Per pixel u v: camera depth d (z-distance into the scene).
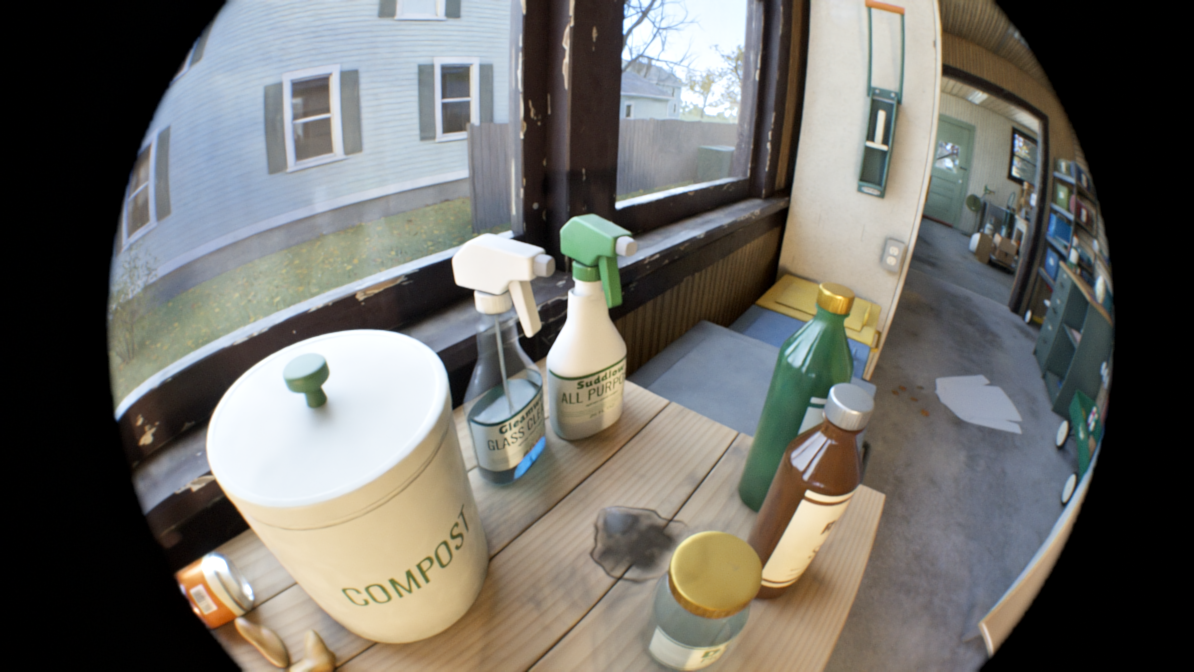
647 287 0.975
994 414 1.748
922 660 0.740
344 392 0.259
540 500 0.430
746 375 0.837
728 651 0.285
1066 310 1.769
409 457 0.218
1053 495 1.121
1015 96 2.220
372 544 0.209
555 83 0.620
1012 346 2.467
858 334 1.233
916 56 1.033
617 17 0.622
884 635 0.878
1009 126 4.817
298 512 0.173
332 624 0.264
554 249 0.762
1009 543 1.018
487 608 0.315
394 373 0.283
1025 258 2.858
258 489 0.175
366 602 0.227
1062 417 1.627
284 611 0.256
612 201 0.797
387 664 0.246
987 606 0.806
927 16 0.915
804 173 1.503
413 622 0.259
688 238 0.983
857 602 1.009
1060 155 2.032
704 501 0.435
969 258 4.642
